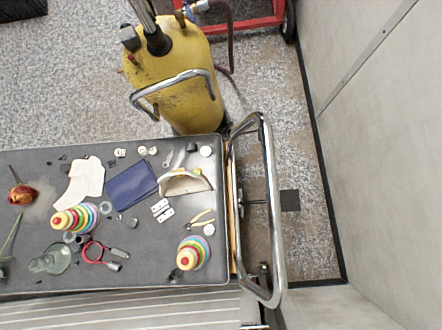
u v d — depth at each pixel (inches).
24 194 37.02
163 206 36.43
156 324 35.06
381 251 34.48
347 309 37.92
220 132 55.76
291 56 63.17
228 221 39.59
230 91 62.56
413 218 27.03
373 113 32.06
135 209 37.45
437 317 25.72
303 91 60.84
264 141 19.96
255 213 55.63
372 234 36.34
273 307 18.30
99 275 35.90
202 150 37.48
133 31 31.46
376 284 37.20
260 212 55.58
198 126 47.62
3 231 38.56
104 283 35.65
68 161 40.12
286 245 53.61
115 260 36.11
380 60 29.26
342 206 46.28
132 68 32.72
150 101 36.83
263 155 19.91
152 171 38.05
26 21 73.06
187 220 36.41
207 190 37.11
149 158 38.99
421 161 24.74
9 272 37.13
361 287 42.56
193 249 31.41
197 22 67.90
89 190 38.63
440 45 21.06
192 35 32.95
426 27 22.27
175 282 34.83
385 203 31.94
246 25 59.49
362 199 38.03
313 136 57.99
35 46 70.90
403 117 26.51
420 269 27.11
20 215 38.50
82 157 40.06
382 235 33.67
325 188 53.99
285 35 59.96
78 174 38.84
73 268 36.45
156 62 32.02
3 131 65.84
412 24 23.81
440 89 21.54
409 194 27.14
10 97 67.93
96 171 39.00
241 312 35.67
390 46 27.23
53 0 73.90
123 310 41.63
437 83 21.77
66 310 45.12
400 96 26.57
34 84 68.19
